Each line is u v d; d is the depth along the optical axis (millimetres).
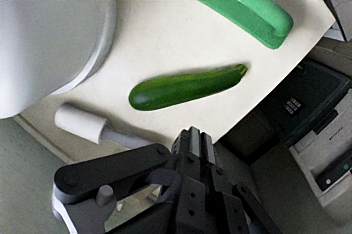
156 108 287
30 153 419
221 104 317
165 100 273
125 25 272
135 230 51
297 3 221
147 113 341
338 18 292
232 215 68
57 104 357
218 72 265
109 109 347
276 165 1228
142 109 288
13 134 411
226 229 63
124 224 53
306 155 639
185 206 62
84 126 313
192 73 276
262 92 298
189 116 335
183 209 61
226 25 257
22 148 409
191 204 64
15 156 378
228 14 213
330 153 538
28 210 316
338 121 572
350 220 512
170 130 353
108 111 349
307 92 798
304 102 783
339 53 574
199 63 289
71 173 53
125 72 309
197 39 272
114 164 69
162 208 64
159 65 298
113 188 66
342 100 595
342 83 605
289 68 272
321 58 793
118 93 329
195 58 286
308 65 892
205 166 108
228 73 260
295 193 939
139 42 283
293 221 822
